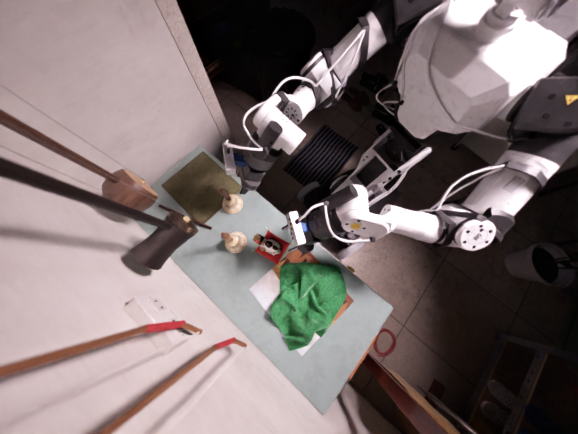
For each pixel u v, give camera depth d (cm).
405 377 127.1
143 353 31.6
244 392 42.1
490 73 38.0
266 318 67.4
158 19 56.4
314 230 53.1
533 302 141.7
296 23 136.6
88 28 47.3
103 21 48.5
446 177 170.9
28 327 22.8
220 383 39.0
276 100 46.4
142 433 22.7
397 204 162.7
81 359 24.3
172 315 41.0
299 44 133.2
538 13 30.6
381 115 187.0
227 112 187.6
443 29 40.7
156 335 35.0
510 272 146.8
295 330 64.3
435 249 152.2
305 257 73.5
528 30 37.9
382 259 149.3
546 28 37.5
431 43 42.5
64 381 21.2
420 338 133.9
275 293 69.6
